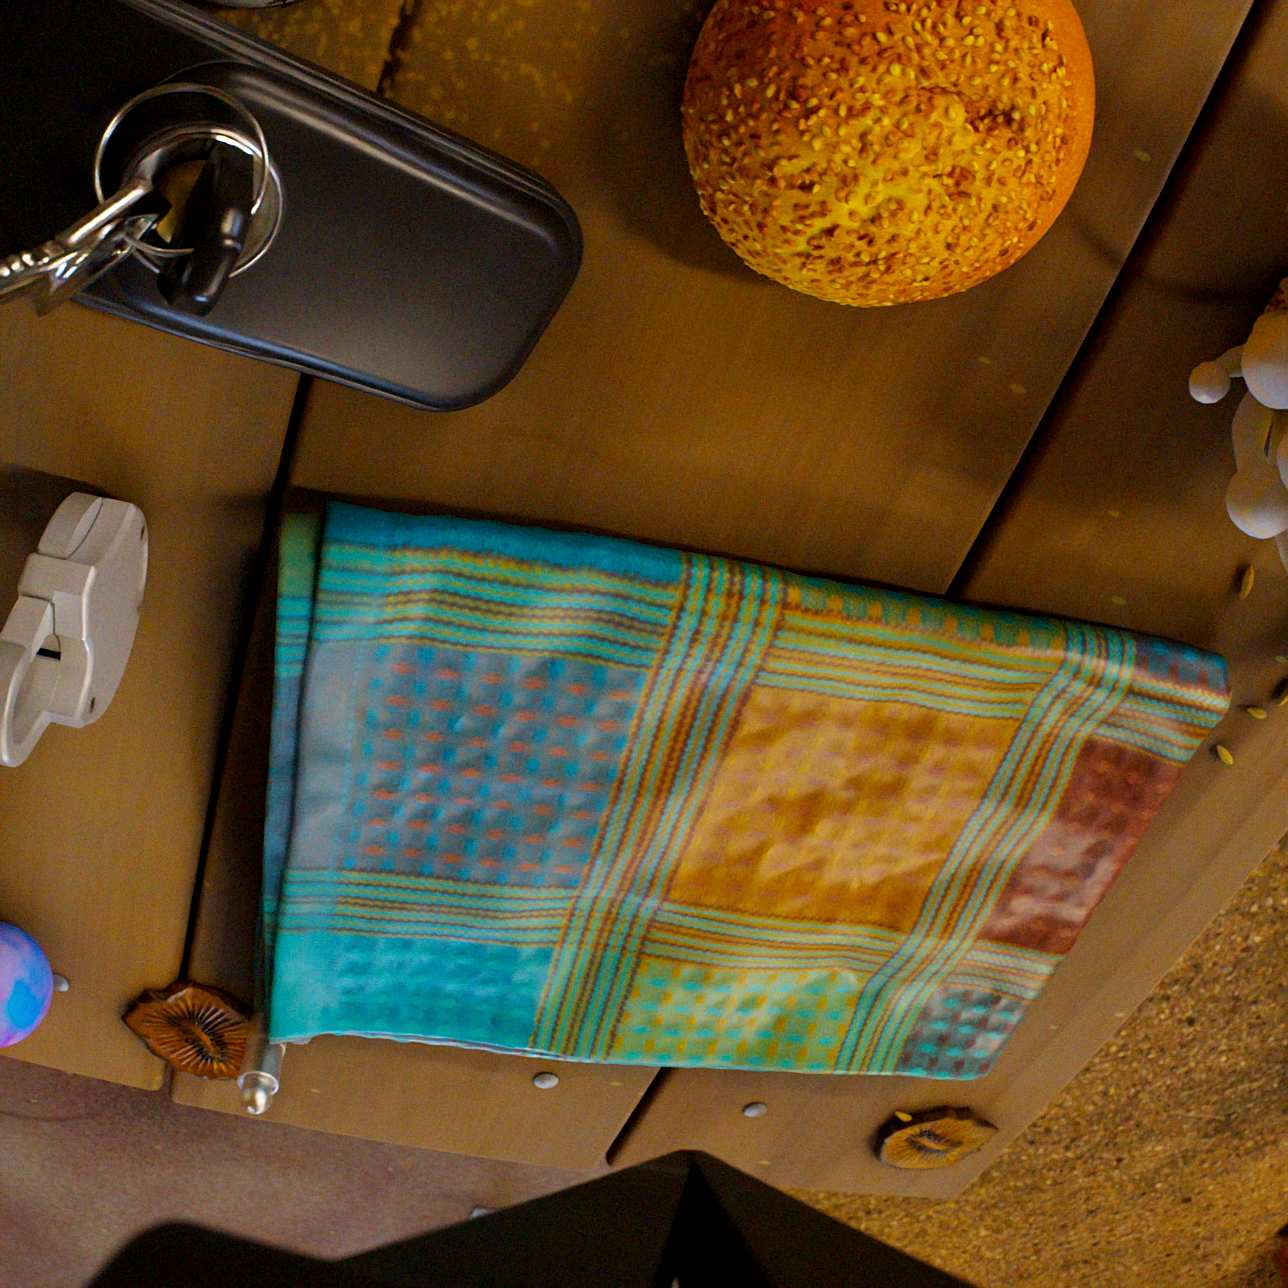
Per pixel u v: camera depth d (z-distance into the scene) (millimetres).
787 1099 366
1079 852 292
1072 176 187
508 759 259
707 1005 313
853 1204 2121
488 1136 364
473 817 268
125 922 298
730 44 172
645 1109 364
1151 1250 2445
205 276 143
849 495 245
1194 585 266
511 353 203
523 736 256
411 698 245
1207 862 322
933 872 295
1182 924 337
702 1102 363
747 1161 386
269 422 224
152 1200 583
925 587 259
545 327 210
